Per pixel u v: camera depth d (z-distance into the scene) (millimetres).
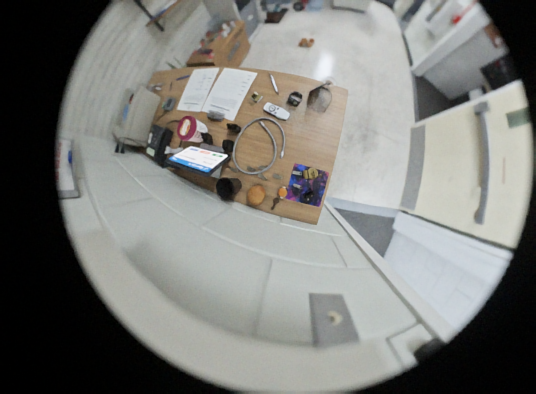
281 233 391
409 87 1380
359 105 1344
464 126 539
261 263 227
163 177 429
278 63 1381
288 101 554
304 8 1417
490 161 266
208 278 137
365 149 1307
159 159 498
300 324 98
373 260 278
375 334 65
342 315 112
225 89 565
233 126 492
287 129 556
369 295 157
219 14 831
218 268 169
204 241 224
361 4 1278
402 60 1422
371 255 306
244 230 341
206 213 346
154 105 537
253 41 1417
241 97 562
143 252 99
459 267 286
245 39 1194
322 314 116
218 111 556
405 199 1176
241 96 562
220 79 570
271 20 1443
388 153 1305
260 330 78
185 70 587
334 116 561
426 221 829
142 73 508
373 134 1320
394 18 1546
